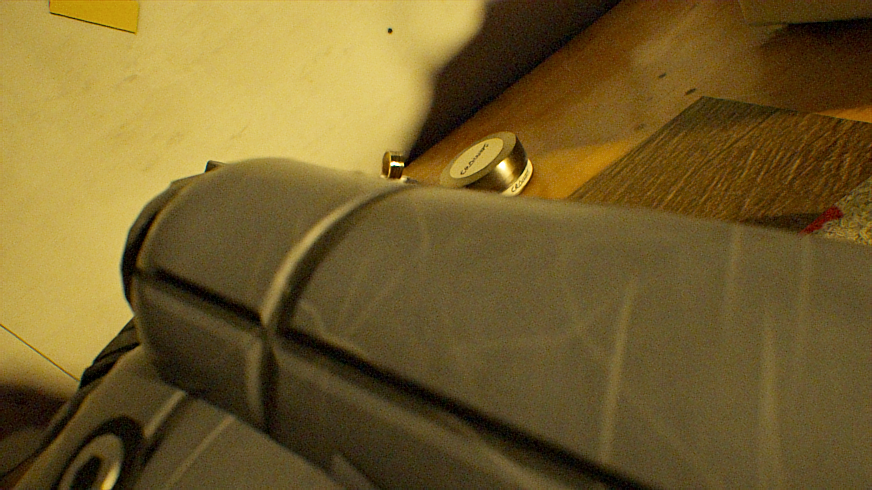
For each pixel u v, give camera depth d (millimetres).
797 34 258
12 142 355
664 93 287
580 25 434
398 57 404
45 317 399
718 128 237
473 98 431
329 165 418
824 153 193
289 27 377
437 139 434
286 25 376
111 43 351
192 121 380
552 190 279
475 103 432
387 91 410
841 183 179
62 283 394
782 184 193
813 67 234
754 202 194
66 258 389
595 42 392
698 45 304
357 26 389
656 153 249
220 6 361
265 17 371
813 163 192
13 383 409
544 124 340
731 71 267
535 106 368
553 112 346
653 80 304
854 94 208
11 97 347
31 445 429
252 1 365
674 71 298
